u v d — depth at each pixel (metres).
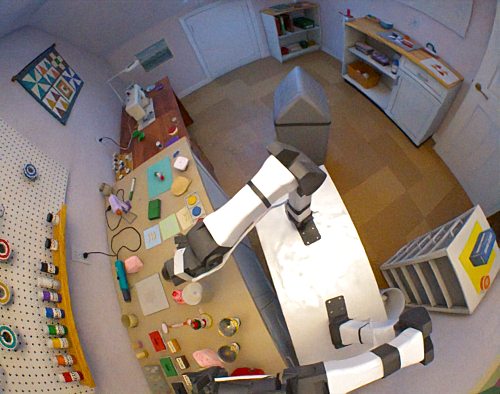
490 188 0.820
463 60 0.651
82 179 0.880
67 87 0.888
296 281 0.667
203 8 1.721
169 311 0.660
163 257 0.761
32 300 0.303
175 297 0.602
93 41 1.216
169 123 1.355
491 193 0.815
